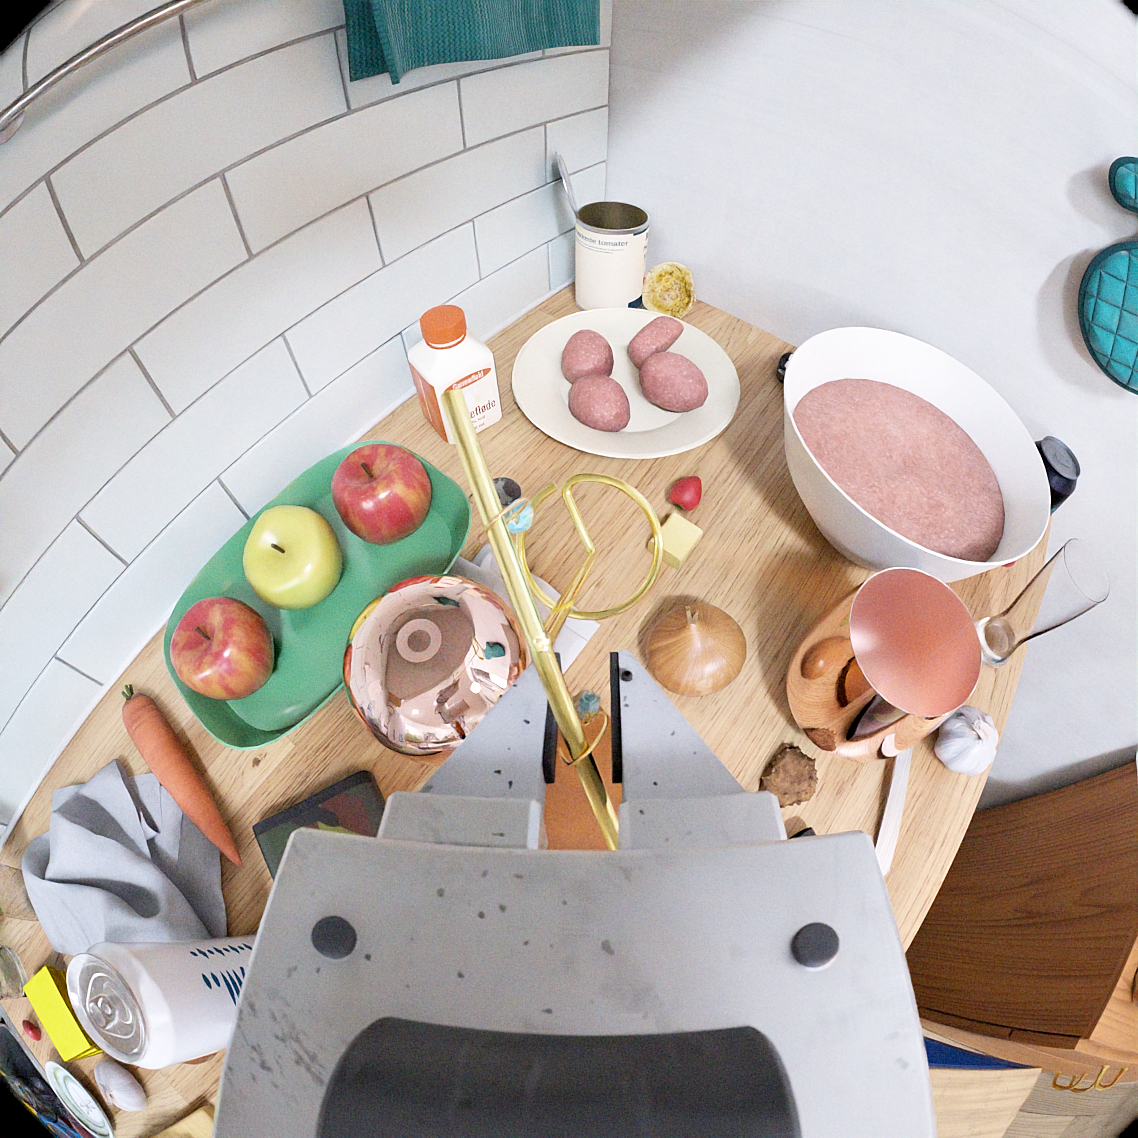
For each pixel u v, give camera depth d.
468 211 0.418
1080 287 0.275
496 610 0.288
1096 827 0.519
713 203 0.482
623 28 0.366
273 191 0.269
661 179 0.494
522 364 0.498
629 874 0.066
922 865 0.302
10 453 0.203
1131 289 0.232
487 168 0.399
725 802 0.088
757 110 0.374
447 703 0.256
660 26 0.347
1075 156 0.215
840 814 0.324
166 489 0.331
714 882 0.064
